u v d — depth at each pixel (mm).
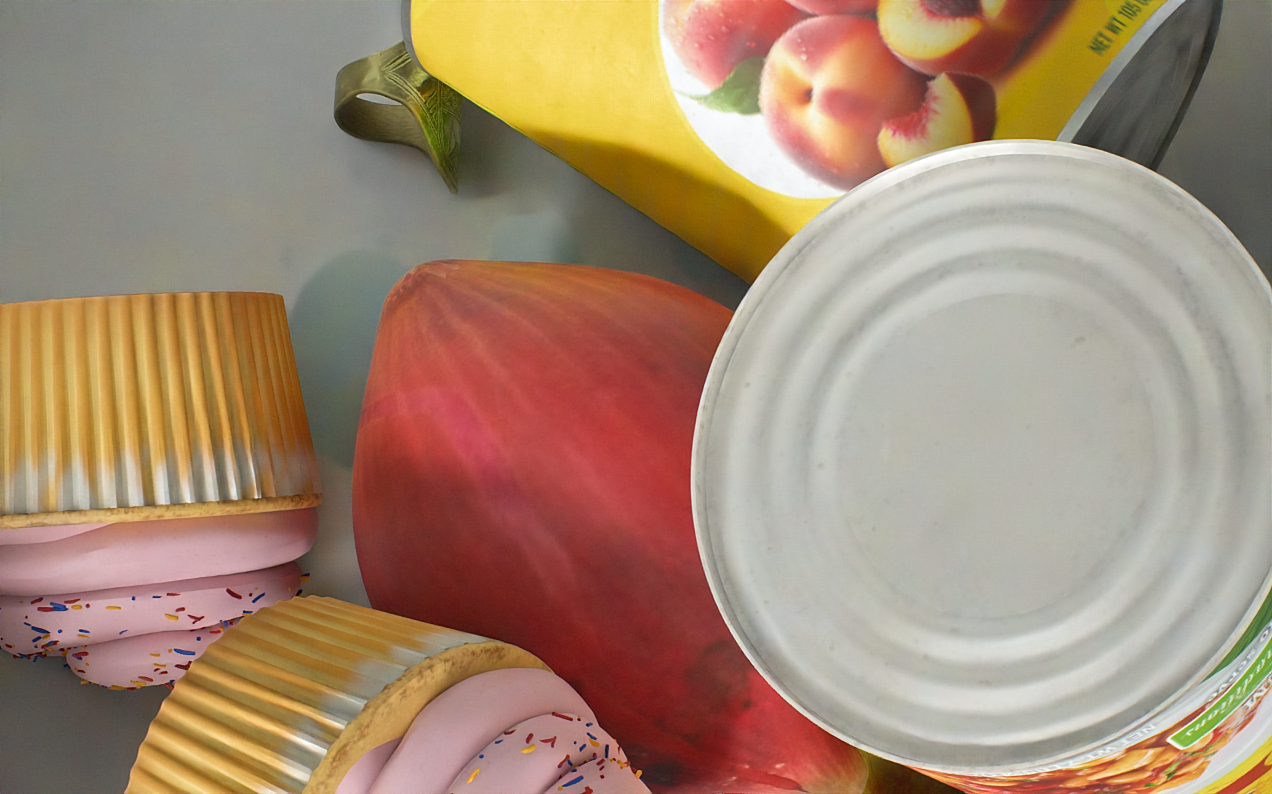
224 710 359
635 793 359
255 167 478
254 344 412
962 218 349
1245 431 328
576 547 379
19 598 406
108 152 480
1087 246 341
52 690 441
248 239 474
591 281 401
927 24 399
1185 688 320
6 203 473
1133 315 336
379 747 351
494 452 383
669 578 380
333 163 479
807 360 352
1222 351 331
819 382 351
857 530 344
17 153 477
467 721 352
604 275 404
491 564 383
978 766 331
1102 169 343
